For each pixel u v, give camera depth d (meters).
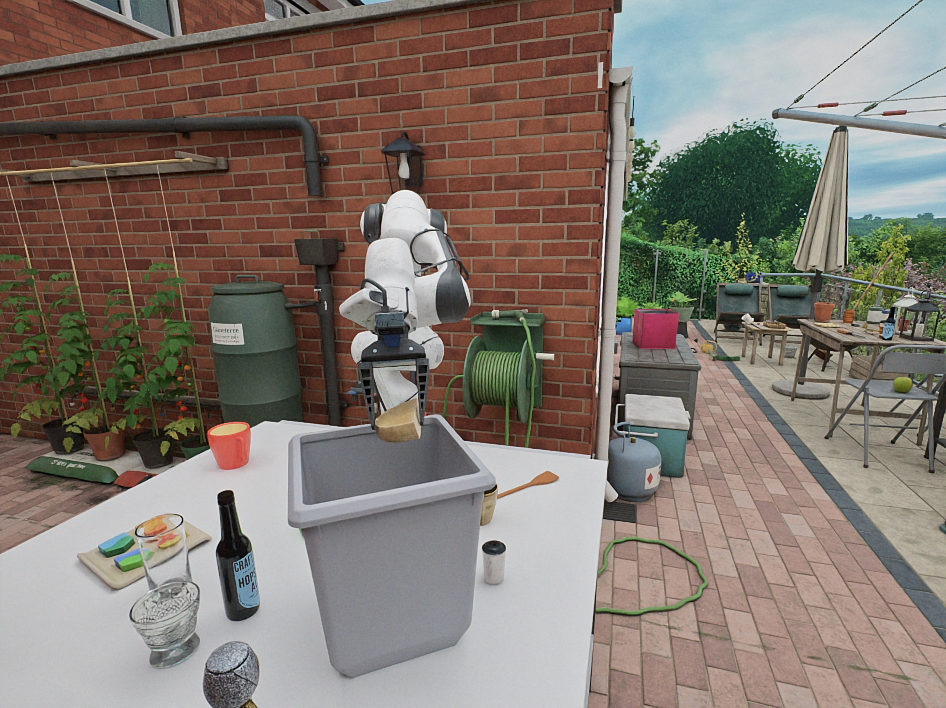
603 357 2.353
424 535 0.666
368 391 0.750
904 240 7.102
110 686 0.697
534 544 1.009
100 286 3.062
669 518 2.486
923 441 3.372
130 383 2.746
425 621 0.712
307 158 2.340
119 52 2.581
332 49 2.281
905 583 2.001
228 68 2.455
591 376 2.292
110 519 1.120
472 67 2.122
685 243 11.622
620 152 2.116
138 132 2.623
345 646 0.673
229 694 0.512
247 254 2.687
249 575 0.808
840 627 1.780
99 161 2.830
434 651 0.747
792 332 7.258
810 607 1.877
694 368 3.315
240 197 2.614
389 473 0.885
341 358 2.671
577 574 0.917
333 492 0.854
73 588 0.897
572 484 1.254
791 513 2.519
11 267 3.254
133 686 0.696
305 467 0.825
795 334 7.110
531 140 2.122
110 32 4.353
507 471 1.329
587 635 0.776
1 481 2.964
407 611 0.694
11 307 3.352
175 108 2.599
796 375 4.168
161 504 1.182
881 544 2.256
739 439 3.445
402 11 2.123
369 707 0.661
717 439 3.448
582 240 2.161
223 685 0.510
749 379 4.892
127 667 0.728
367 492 0.876
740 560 2.159
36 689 0.694
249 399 2.372
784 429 3.611
